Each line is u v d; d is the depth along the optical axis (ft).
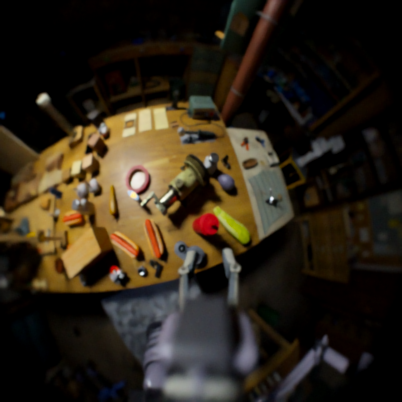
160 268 1.156
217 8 1.840
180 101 5.225
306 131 3.493
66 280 0.803
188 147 1.603
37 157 0.892
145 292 1.445
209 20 2.328
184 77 4.582
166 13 1.830
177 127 1.642
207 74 3.816
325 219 3.140
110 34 1.738
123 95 3.631
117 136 1.426
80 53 1.314
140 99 4.814
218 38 3.182
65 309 1.930
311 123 3.439
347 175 2.631
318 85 2.703
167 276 1.187
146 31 1.883
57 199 0.994
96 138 1.102
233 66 3.023
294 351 1.204
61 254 0.864
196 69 3.508
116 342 2.253
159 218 1.319
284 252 4.507
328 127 3.089
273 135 6.285
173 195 1.108
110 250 1.071
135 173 1.371
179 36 2.617
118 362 1.949
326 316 3.815
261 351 2.447
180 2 1.536
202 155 1.618
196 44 2.494
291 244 4.704
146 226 1.189
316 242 3.617
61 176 0.979
